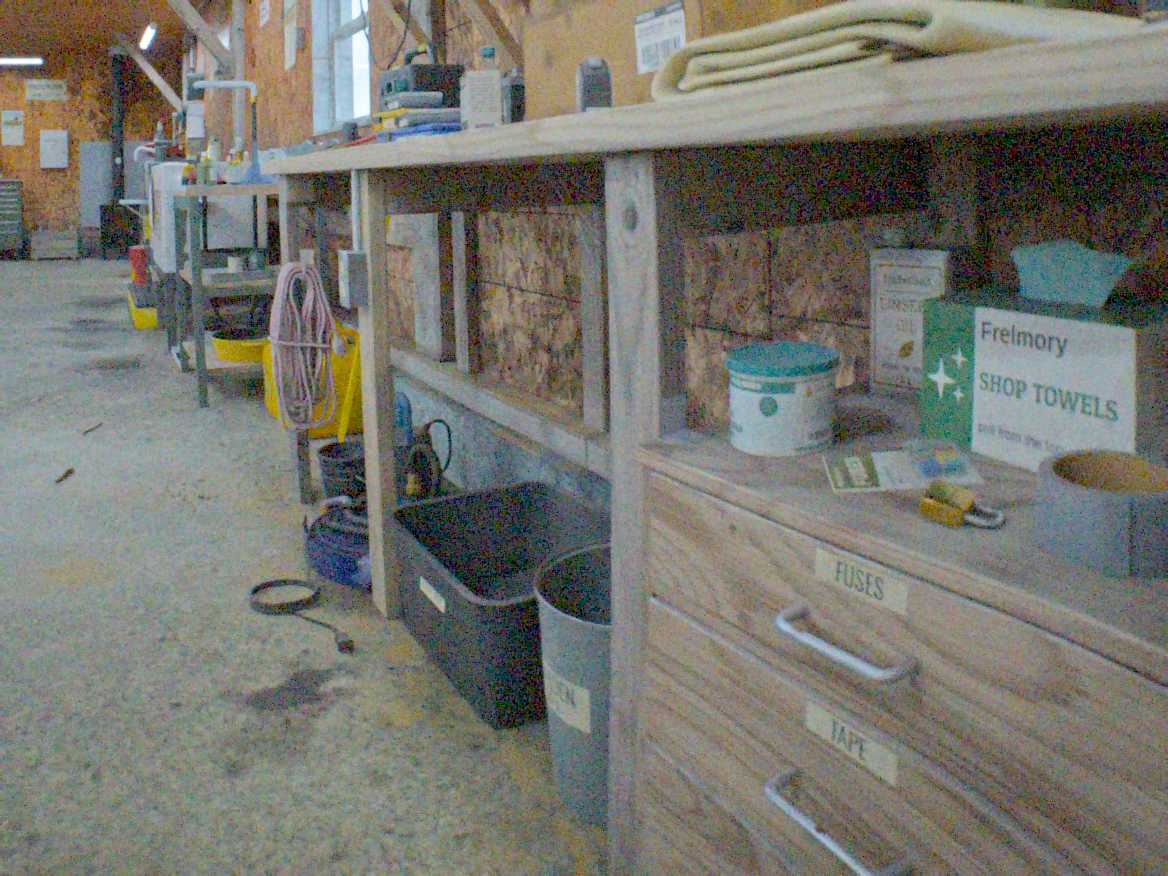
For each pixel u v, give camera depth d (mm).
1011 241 1021
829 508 598
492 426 2253
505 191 1804
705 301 1622
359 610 1657
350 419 2962
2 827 962
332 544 1872
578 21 1235
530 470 2019
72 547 1902
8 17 8104
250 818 1003
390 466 1649
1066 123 656
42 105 10448
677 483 750
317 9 4364
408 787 1078
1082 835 388
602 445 1801
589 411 1925
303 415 2238
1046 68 429
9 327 5074
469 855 936
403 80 2233
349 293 1657
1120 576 423
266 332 3822
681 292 851
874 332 889
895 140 1024
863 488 622
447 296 2729
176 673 1375
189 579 1777
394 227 3149
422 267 2816
